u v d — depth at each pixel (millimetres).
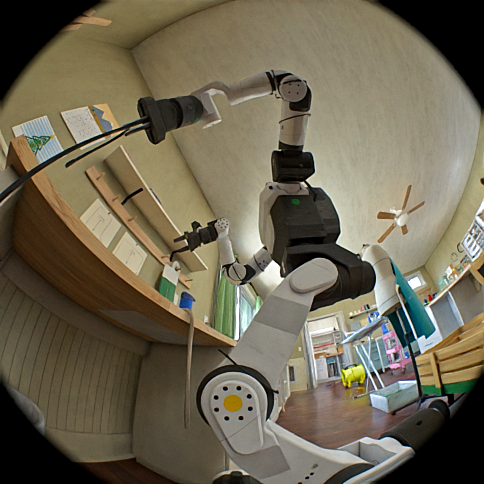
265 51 928
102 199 695
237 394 191
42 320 277
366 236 2686
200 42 838
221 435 142
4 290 154
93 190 637
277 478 81
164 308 315
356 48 682
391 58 589
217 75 1134
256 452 117
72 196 511
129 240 856
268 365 262
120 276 232
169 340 607
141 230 951
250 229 2618
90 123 566
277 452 117
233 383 205
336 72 980
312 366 3272
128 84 841
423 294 3078
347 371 2101
